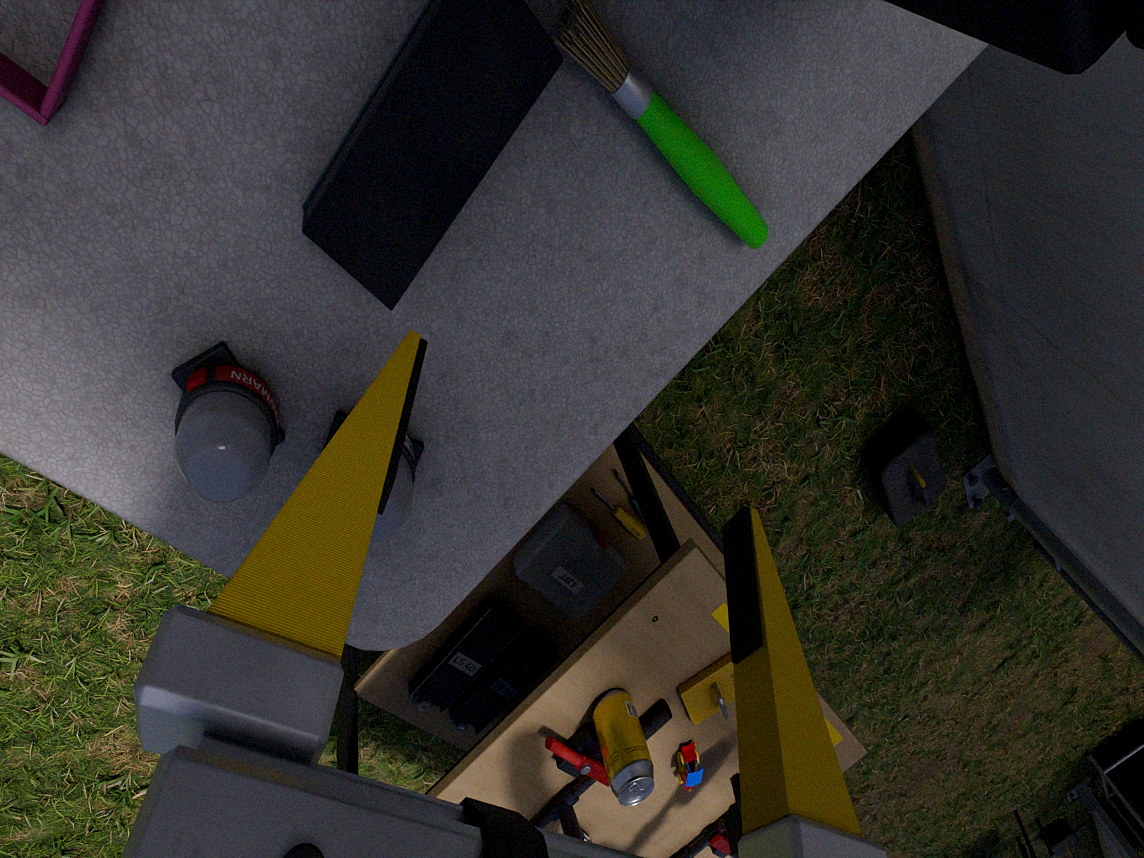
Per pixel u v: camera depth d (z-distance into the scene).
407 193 0.261
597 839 1.175
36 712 1.288
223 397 0.275
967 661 2.494
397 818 0.089
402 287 0.280
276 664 0.098
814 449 1.615
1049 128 0.857
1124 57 0.695
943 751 2.883
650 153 0.303
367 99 0.255
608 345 0.349
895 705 2.499
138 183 0.249
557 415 0.362
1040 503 1.680
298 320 0.293
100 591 1.212
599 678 0.928
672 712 1.034
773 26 0.291
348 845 0.085
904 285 1.434
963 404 1.705
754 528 0.172
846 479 1.713
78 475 0.298
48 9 0.218
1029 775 3.397
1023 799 3.572
